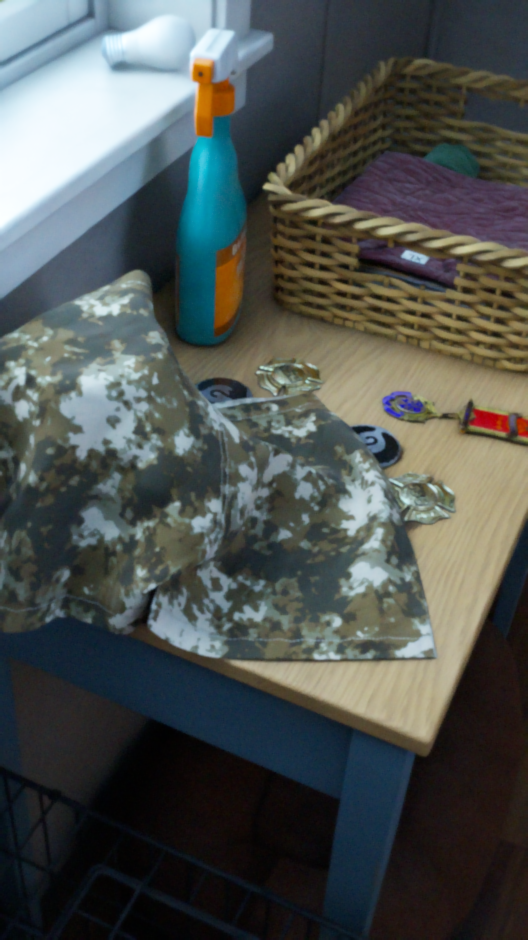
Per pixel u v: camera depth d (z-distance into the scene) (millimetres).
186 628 771
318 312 1088
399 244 1005
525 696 1690
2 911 1182
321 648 776
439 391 1017
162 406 758
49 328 785
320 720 785
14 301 907
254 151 1269
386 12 1544
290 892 1263
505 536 876
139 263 1092
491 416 983
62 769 1332
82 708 1328
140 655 834
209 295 1008
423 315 1089
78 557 790
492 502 905
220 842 1320
